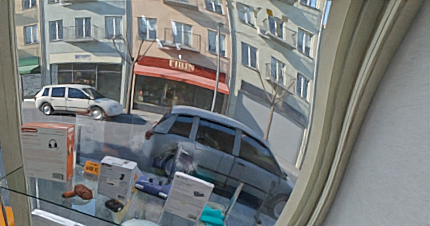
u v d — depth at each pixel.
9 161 1.246
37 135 0.714
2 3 0.579
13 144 1.133
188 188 0.550
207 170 3.081
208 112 3.011
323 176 0.320
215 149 2.824
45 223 1.049
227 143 2.654
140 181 0.722
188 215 0.596
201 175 3.244
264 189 2.499
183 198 0.578
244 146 2.481
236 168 2.703
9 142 1.149
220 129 2.641
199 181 0.518
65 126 0.691
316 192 0.390
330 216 0.282
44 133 0.698
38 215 1.042
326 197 0.295
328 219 0.298
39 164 0.795
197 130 2.886
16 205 1.479
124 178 0.637
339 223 0.211
